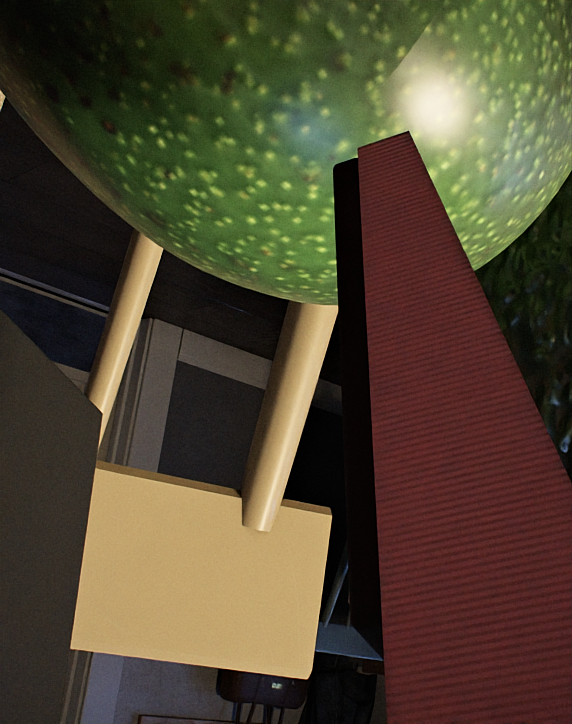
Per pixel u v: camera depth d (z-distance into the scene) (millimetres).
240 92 85
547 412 127
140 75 86
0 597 69
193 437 3079
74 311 2943
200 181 92
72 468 81
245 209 93
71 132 94
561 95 97
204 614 445
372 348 56
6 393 76
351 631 2699
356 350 57
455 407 51
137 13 83
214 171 91
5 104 1851
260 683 2994
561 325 125
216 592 449
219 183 92
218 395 3158
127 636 428
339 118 86
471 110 90
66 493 80
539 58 93
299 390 459
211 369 3140
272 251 98
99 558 429
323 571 471
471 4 86
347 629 2689
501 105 92
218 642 446
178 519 447
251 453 464
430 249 59
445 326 55
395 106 87
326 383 3448
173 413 3040
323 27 83
